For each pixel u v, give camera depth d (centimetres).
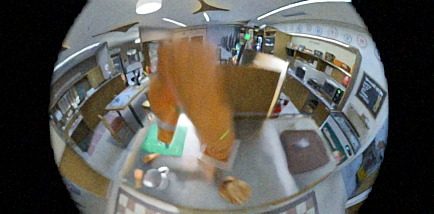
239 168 41.9
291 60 264.7
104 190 42.4
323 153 38.8
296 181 31.6
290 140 51.9
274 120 67.1
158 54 18.1
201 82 12.5
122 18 87.4
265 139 54.5
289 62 279.0
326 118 110.0
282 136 53.0
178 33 538.6
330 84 101.1
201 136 20.0
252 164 43.1
